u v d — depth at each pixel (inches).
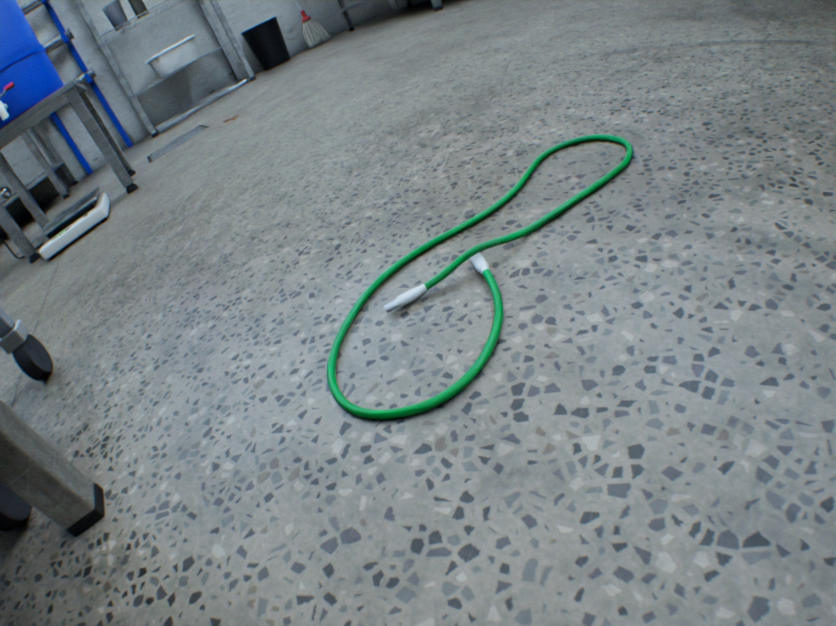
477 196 21.47
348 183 28.55
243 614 10.26
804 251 12.09
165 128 111.30
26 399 24.00
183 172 53.45
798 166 14.99
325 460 13.15
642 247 14.96
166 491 14.36
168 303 25.43
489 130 27.25
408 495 11.40
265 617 10.05
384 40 80.10
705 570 7.61
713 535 8.01
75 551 13.58
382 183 26.59
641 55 29.62
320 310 19.00
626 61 29.50
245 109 74.93
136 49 111.80
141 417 18.05
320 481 12.65
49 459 13.28
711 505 8.45
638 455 9.94
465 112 31.34
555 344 13.32
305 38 125.94
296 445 13.97
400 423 13.23
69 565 13.18
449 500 10.91
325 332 17.75
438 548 10.08
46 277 44.80
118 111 116.12
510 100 30.28
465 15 72.67
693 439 9.66
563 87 29.07
